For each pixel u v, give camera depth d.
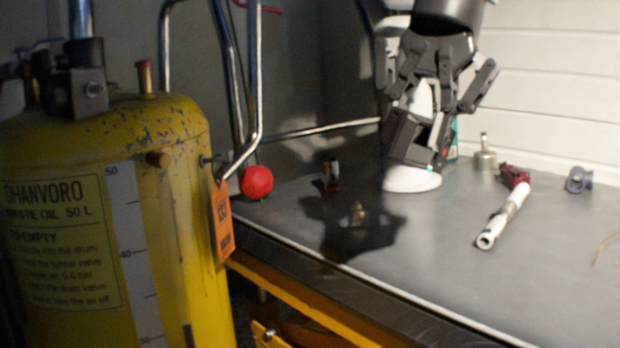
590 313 0.487
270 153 1.750
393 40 0.545
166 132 0.597
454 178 1.024
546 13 1.098
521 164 1.249
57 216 0.539
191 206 0.638
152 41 1.421
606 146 1.053
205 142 0.677
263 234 0.880
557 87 1.124
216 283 0.700
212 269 0.688
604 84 1.026
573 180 0.914
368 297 0.682
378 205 0.895
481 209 0.837
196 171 0.647
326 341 0.931
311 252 0.767
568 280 0.565
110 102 0.606
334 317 0.787
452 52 0.503
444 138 0.505
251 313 1.143
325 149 1.902
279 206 0.929
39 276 0.561
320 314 0.818
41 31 1.205
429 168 0.538
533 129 1.201
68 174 0.531
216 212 0.652
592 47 1.028
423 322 0.604
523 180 0.899
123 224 0.567
